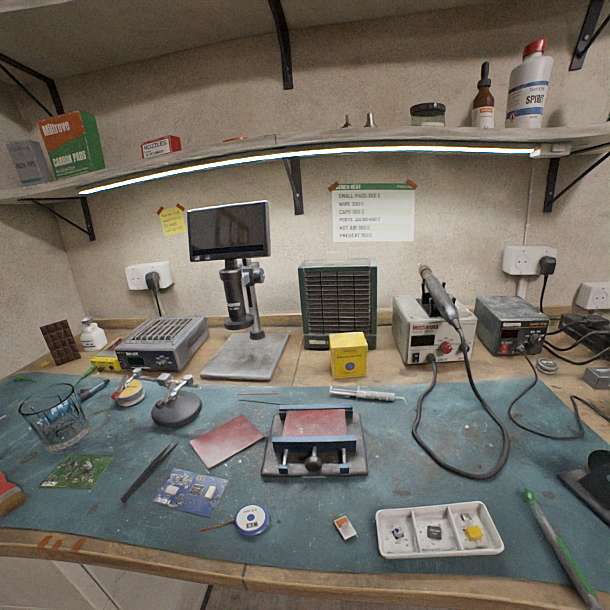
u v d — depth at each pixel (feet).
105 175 1.723
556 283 2.373
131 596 1.528
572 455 1.078
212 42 1.933
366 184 2.282
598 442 1.120
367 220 2.392
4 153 2.176
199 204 2.486
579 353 1.800
